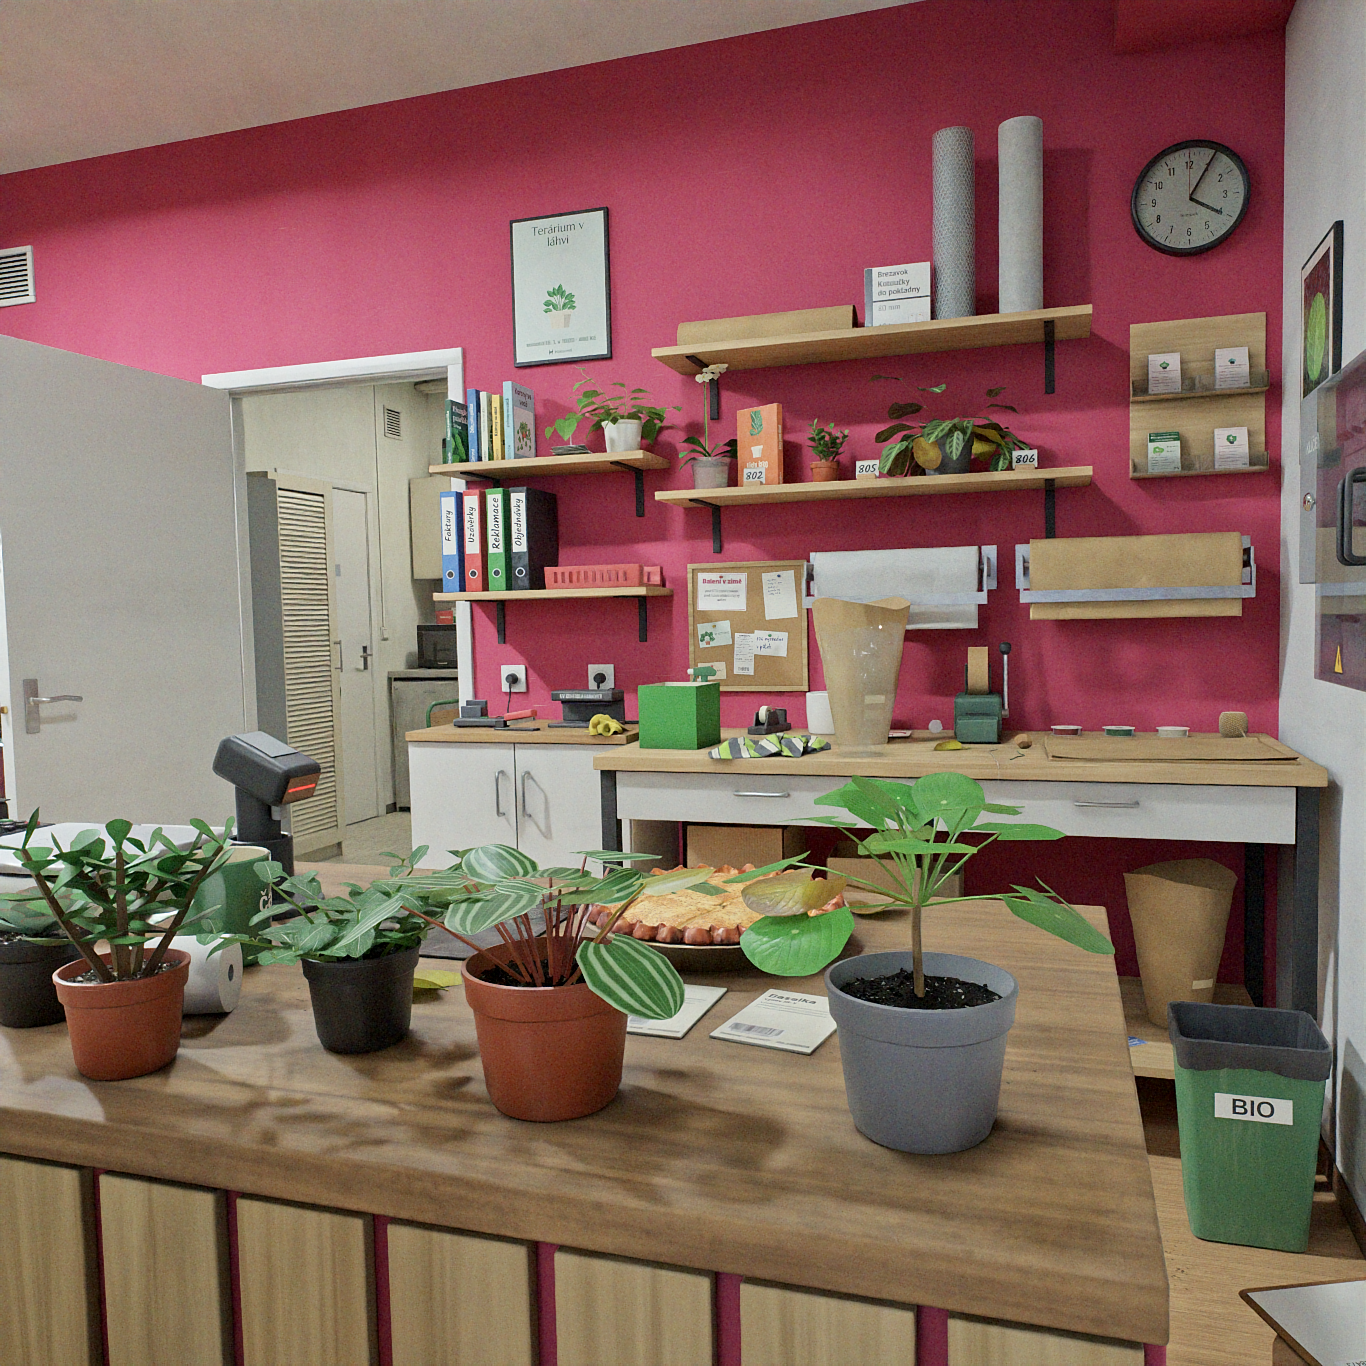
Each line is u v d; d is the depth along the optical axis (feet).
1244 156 9.294
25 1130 2.251
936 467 9.675
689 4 9.977
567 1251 1.908
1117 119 9.573
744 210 10.618
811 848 10.815
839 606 9.047
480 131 11.406
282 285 12.249
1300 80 8.597
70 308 13.167
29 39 10.324
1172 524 9.643
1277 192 9.236
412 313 11.779
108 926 2.462
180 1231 2.156
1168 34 9.201
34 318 13.343
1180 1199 7.532
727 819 8.705
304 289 12.166
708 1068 2.382
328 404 21.588
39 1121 2.238
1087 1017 2.631
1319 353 7.758
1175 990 8.551
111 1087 2.351
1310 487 6.924
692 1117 2.151
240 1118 2.189
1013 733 9.908
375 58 10.809
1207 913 8.381
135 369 11.322
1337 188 7.479
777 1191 1.868
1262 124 9.238
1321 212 7.929
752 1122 2.124
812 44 10.324
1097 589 9.273
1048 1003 2.730
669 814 8.851
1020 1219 1.766
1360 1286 3.009
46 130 12.209
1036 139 9.276
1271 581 9.435
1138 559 9.218
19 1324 2.304
